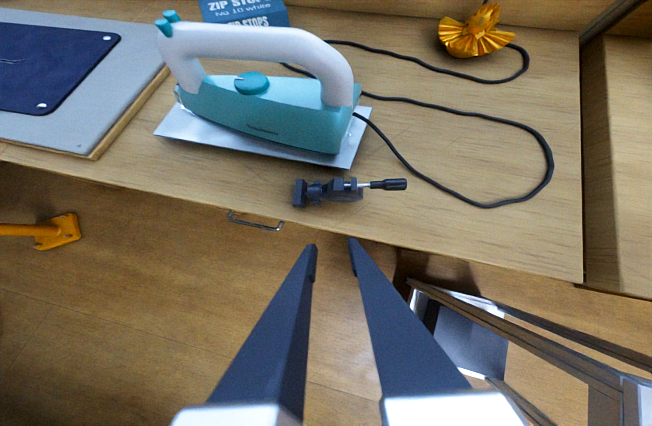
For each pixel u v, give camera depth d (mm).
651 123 306
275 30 166
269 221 1173
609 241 261
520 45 370
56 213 1247
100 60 372
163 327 1016
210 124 316
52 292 1094
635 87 329
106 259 1141
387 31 397
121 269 1119
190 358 967
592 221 286
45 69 368
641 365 458
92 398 932
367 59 374
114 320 1036
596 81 352
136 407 914
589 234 284
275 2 362
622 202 269
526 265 248
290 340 60
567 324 949
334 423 867
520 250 254
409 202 281
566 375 887
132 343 998
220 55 192
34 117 336
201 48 187
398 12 405
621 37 366
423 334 54
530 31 380
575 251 251
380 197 285
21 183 1329
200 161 317
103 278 1107
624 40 363
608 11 350
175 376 946
